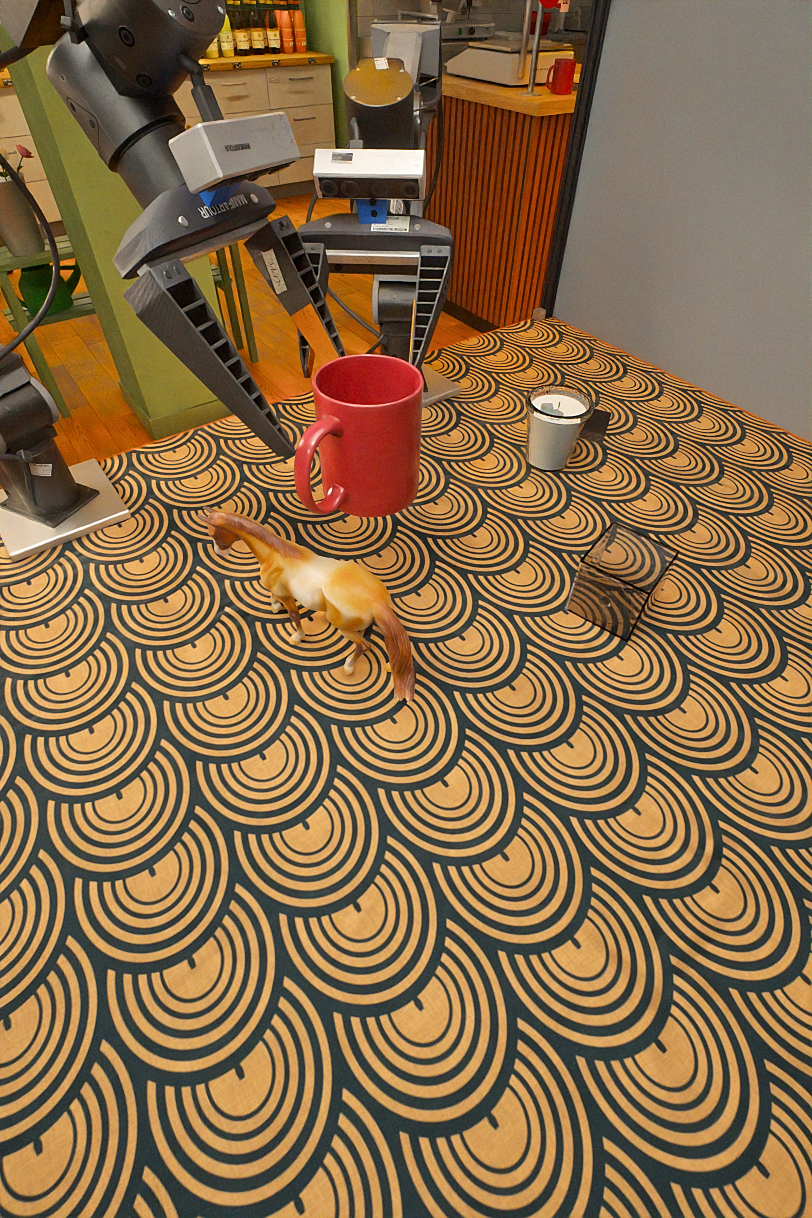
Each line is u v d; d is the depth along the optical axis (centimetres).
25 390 63.7
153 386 209.4
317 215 414.9
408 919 44.0
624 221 96.5
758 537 73.6
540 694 57.5
